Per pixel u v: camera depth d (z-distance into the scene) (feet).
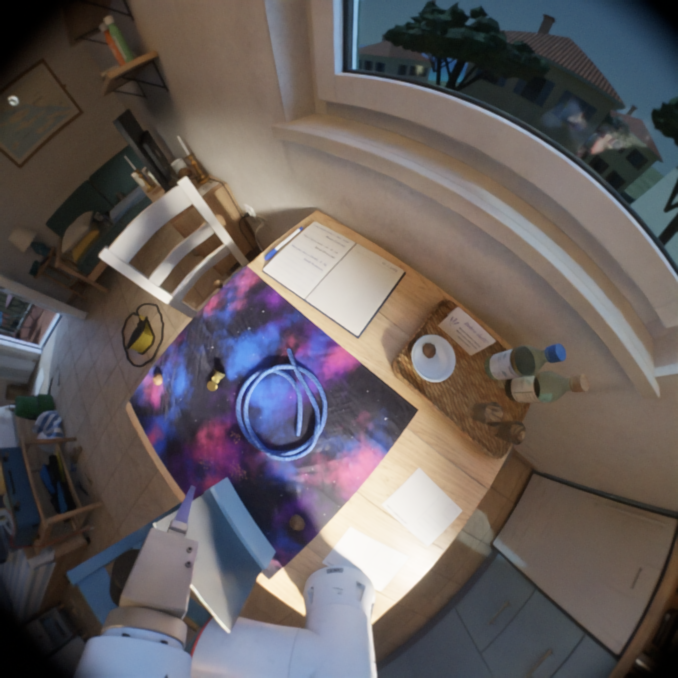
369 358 1.246
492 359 1.137
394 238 1.436
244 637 0.329
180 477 0.941
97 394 3.156
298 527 0.867
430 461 1.051
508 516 2.715
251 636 0.342
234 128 1.355
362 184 1.196
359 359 1.242
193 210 2.371
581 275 0.667
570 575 1.014
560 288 0.711
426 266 1.439
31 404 2.062
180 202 1.449
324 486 0.994
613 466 1.097
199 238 1.847
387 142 0.927
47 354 3.315
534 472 2.946
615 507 1.103
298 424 1.078
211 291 4.139
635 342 0.564
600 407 0.953
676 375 0.379
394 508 0.958
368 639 0.417
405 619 2.014
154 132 2.547
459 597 2.074
